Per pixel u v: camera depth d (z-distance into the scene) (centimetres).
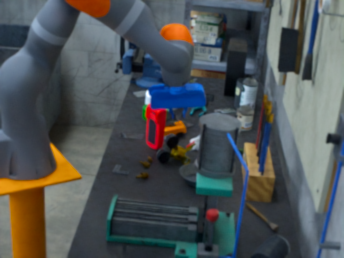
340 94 147.3
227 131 160.2
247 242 180.7
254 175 199.8
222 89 304.8
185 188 208.5
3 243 311.4
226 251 172.5
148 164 219.1
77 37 428.1
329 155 153.3
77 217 341.5
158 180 212.2
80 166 398.4
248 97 266.2
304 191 198.3
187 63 196.1
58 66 414.4
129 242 175.3
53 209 346.9
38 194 225.4
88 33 426.4
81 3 183.2
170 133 222.9
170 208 182.1
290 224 191.8
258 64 325.8
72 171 224.1
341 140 140.6
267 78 322.1
